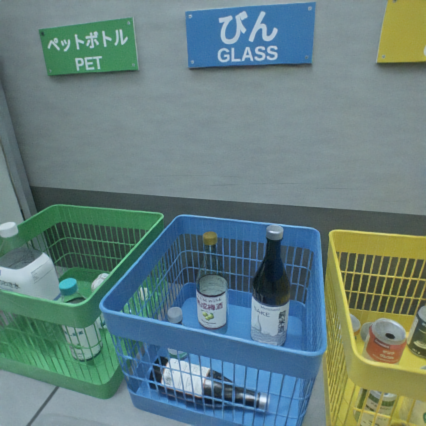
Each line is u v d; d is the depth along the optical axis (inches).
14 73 28.62
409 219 24.55
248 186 27.12
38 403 22.23
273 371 15.51
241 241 29.80
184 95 25.23
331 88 22.13
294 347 26.09
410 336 24.53
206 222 28.05
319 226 26.94
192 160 27.52
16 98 29.77
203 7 22.08
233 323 28.79
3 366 24.50
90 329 23.37
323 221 26.64
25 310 19.50
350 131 23.02
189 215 28.33
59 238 36.52
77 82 27.30
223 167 26.99
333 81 21.90
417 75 20.28
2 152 29.78
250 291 32.16
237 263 31.07
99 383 21.61
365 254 24.97
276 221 27.84
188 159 27.58
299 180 25.67
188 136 26.65
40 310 19.00
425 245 23.40
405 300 27.73
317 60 21.61
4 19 26.57
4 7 26.12
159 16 23.13
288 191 26.33
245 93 23.88
